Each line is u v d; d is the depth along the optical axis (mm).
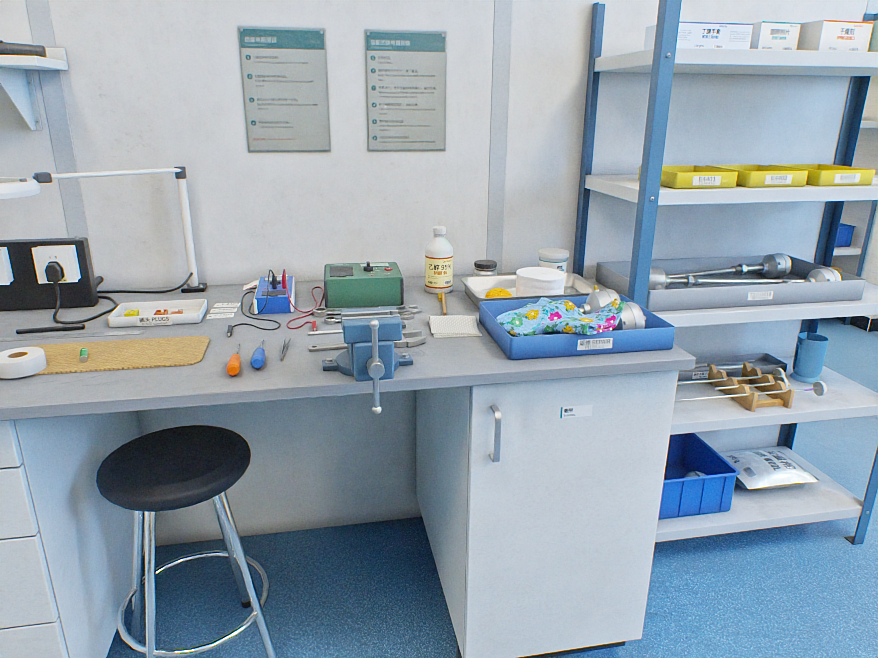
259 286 1645
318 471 2071
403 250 1889
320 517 2127
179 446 1453
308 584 1886
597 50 1805
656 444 1400
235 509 2059
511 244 1946
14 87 1501
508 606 1469
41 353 1214
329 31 1665
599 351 1316
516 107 1817
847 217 4164
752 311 1714
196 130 1681
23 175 1639
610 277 1886
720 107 1931
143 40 1593
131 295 1710
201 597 1834
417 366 1255
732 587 1884
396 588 1872
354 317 1110
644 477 1423
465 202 1878
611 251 2016
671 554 2021
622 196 1668
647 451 1402
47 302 1585
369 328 1088
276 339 1395
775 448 2375
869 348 3764
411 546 2051
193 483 1319
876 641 1696
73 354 1293
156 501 1282
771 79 1933
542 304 1461
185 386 1160
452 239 1906
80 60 1581
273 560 1985
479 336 1420
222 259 1799
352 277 1605
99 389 1146
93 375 1205
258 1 1613
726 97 1924
